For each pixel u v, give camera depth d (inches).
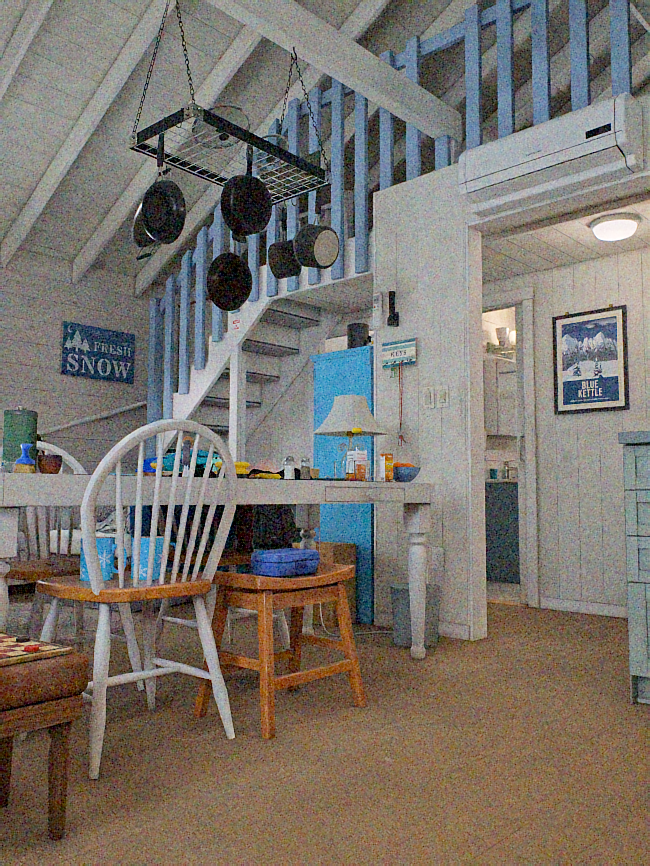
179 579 85.13
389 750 80.05
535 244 168.06
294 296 212.93
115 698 99.97
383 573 156.17
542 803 66.40
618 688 106.19
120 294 275.92
